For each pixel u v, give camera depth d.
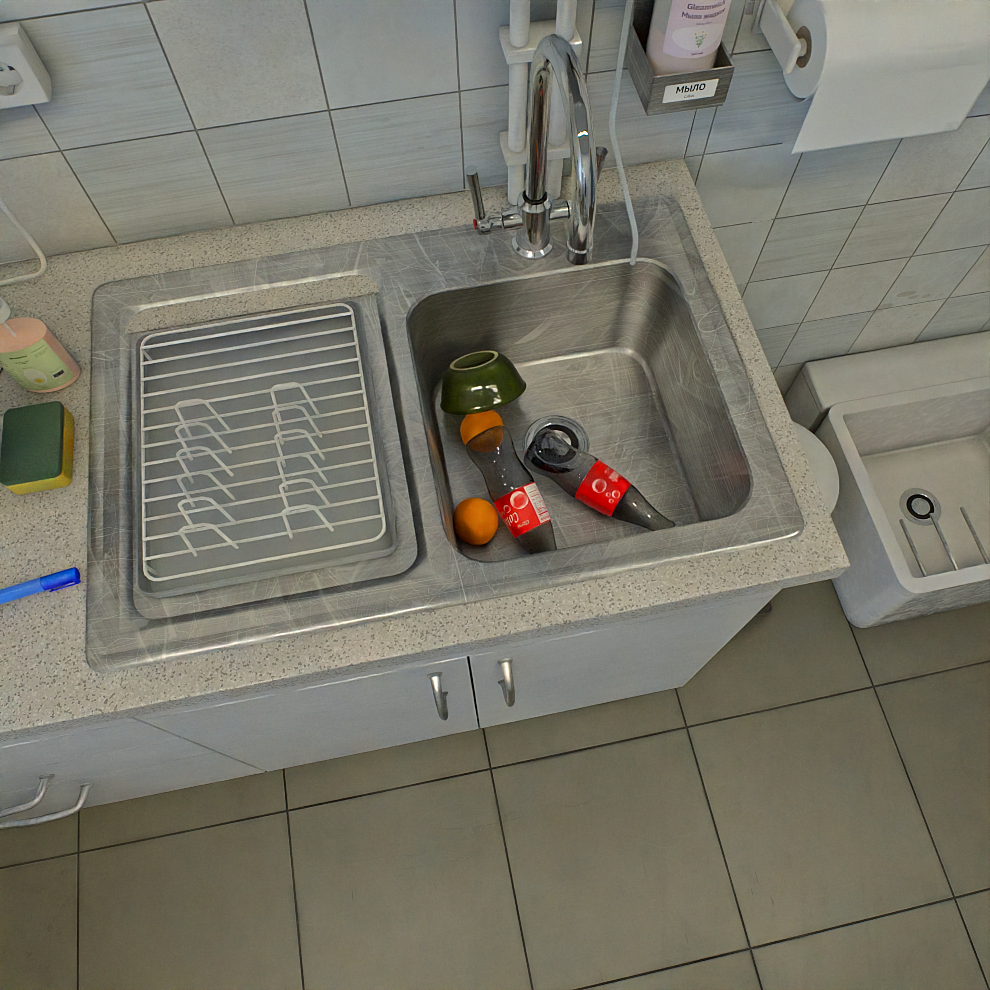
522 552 1.031
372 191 1.038
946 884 1.481
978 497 1.784
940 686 1.637
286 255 1.016
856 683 1.641
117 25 0.782
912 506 1.772
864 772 1.567
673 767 1.574
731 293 0.993
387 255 1.018
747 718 1.613
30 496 0.880
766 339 1.561
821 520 0.864
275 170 0.977
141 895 1.480
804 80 0.884
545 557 0.845
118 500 0.875
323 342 0.962
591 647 1.077
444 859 1.506
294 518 0.865
